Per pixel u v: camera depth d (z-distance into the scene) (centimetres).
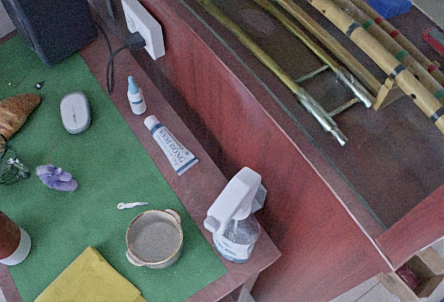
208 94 64.7
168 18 59.6
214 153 81.5
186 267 65.6
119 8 79.9
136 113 74.6
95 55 79.8
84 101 72.5
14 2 58.7
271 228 76.3
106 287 63.8
